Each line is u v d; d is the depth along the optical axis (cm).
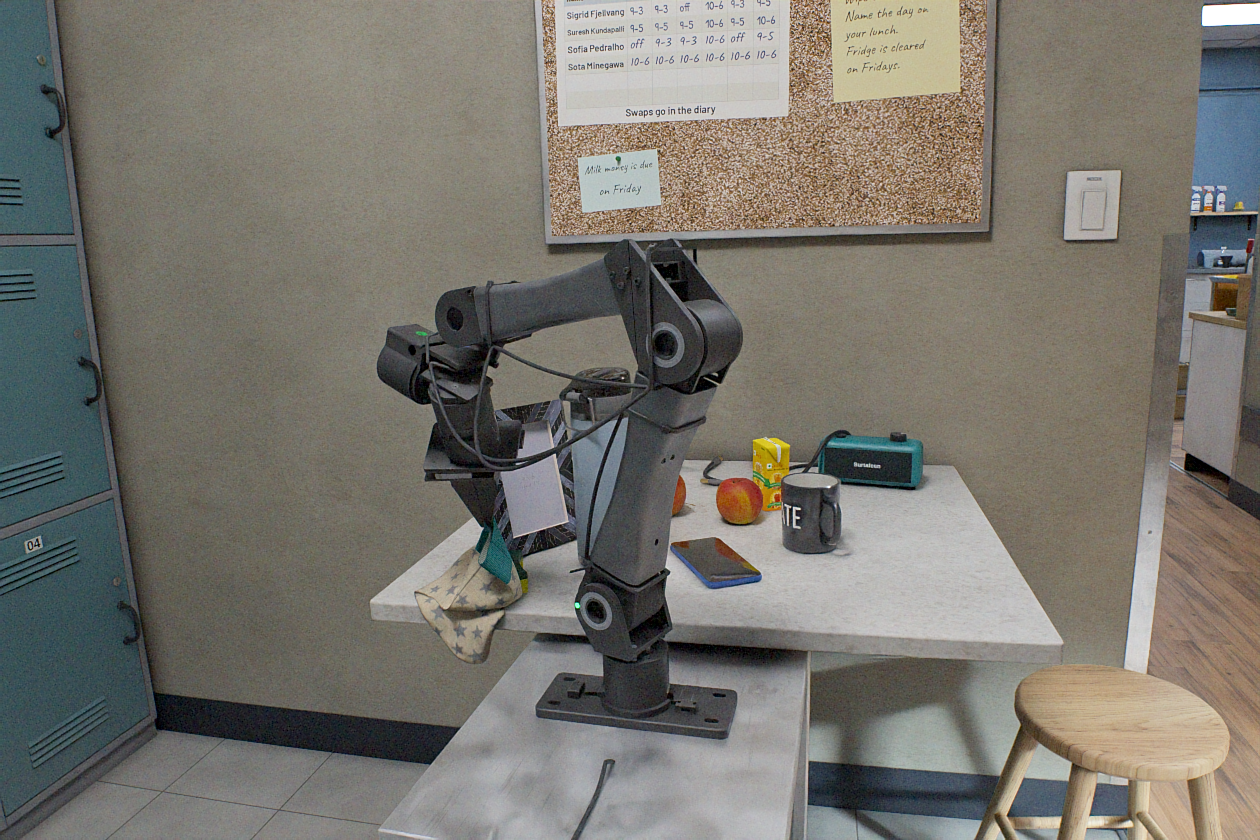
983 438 151.5
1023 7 136.3
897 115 141.9
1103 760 111.8
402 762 191.6
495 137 159.6
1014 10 136.7
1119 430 146.2
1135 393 144.4
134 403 189.4
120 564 191.8
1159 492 146.6
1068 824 115.9
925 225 144.6
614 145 153.1
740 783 69.9
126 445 192.3
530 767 73.0
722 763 72.8
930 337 150.0
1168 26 132.3
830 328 153.4
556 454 119.0
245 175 172.2
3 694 161.8
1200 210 700.5
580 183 155.6
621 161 153.2
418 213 165.9
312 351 176.9
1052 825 140.3
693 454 163.7
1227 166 689.3
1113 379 144.8
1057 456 149.3
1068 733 117.5
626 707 78.8
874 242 148.9
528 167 159.4
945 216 143.5
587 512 105.7
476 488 94.3
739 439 161.1
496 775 72.0
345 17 161.1
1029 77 138.3
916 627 89.0
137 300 183.8
